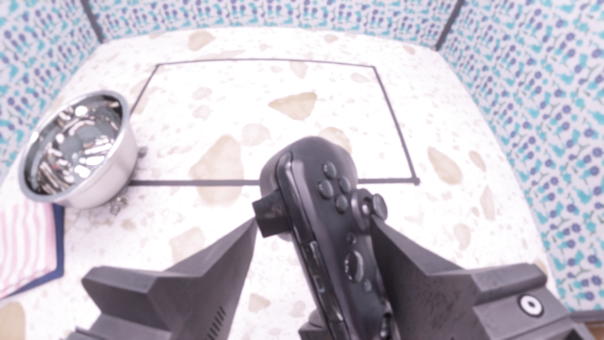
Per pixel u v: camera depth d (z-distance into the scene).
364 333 0.095
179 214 0.352
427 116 0.558
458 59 0.685
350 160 0.153
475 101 0.633
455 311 0.051
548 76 0.371
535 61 0.398
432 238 0.384
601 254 0.258
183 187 0.377
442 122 0.556
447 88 0.653
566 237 0.338
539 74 0.394
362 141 0.480
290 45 0.652
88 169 0.355
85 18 0.498
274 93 0.525
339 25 0.719
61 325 0.216
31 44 0.335
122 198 0.347
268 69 0.574
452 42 0.700
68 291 0.246
